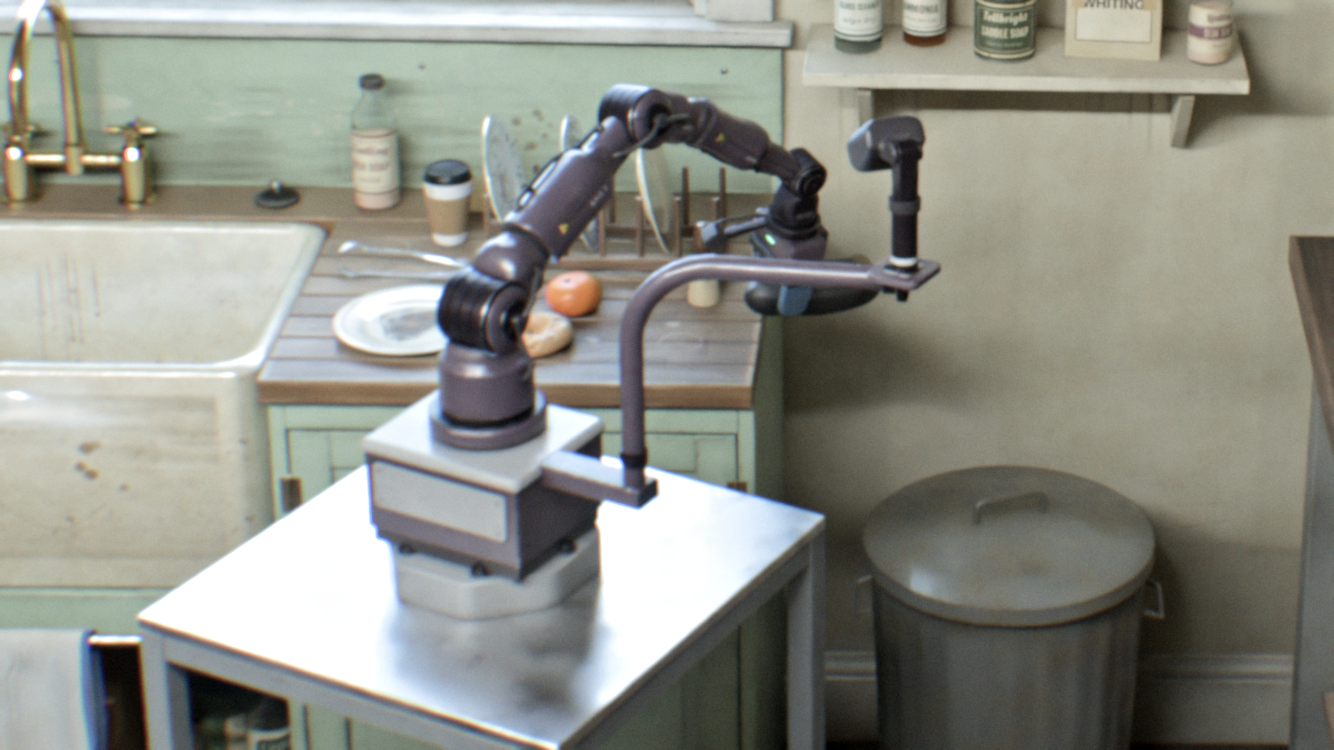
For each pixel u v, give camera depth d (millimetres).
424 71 4227
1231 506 4539
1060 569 4105
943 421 4471
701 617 3312
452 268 4046
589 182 3366
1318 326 3992
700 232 3931
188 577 3848
